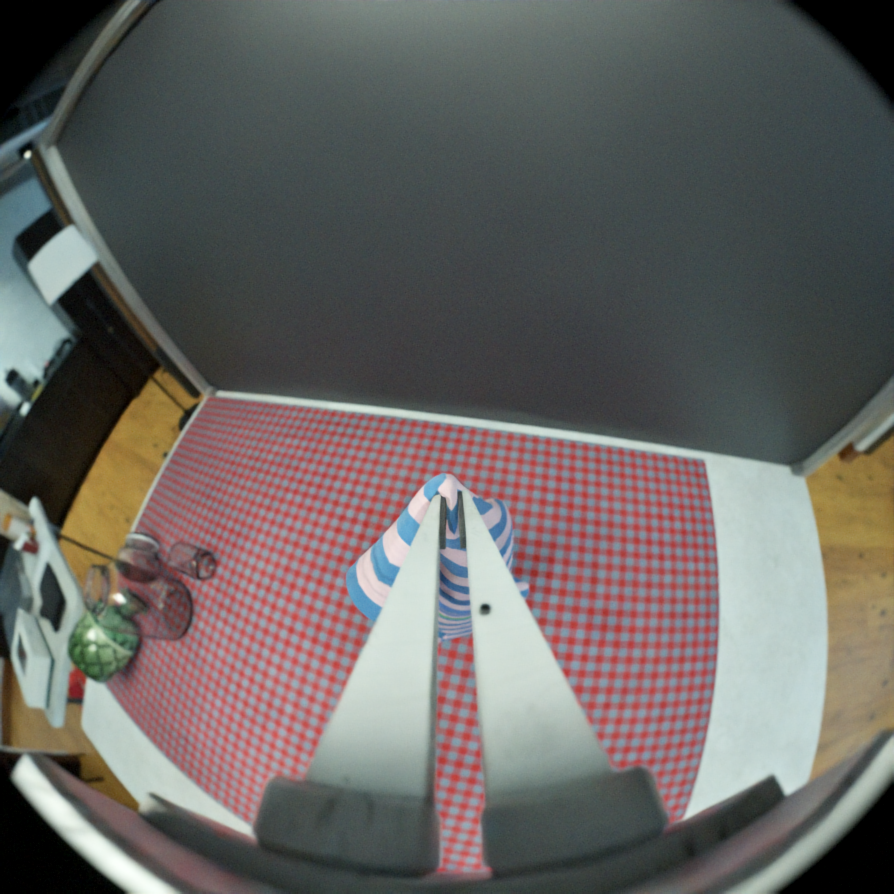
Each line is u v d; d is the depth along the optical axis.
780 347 0.325
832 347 0.267
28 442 1.062
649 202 0.257
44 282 0.557
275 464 0.694
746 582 0.422
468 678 0.423
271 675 0.429
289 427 0.755
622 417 0.584
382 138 0.261
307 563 0.555
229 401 0.849
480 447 0.666
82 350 1.506
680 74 0.117
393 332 0.542
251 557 0.566
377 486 0.638
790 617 0.350
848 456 1.045
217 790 0.262
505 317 0.464
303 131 0.250
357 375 0.671
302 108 0.222
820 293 0.223
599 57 0.136
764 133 0.120
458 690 0.413
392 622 0.059
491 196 0.309
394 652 0.051
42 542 0.555
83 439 1.650
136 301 0.540
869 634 0.500
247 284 0.490
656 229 0.281
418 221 0.356
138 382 2.166
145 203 0.314
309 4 0.096
